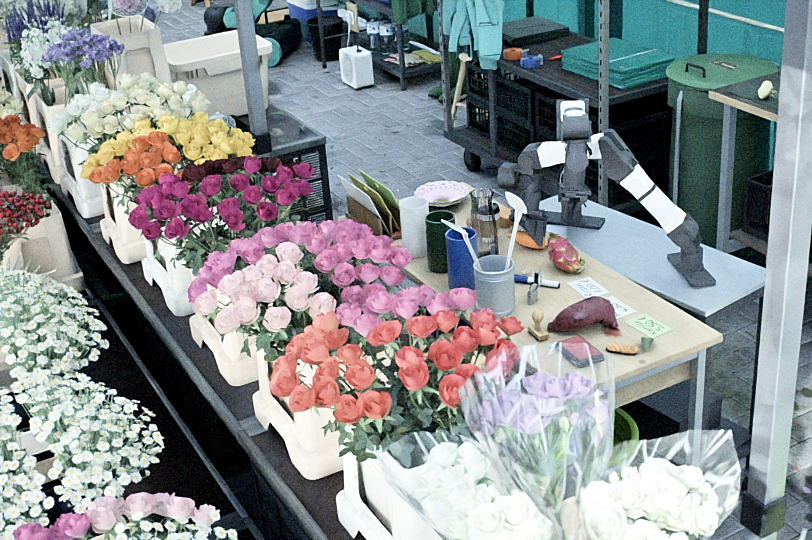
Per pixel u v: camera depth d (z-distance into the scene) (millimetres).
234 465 3278
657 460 1516
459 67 7083
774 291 1744
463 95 6488
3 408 2069
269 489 2768
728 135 4177
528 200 3241
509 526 1429
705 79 4430
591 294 3019
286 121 4949
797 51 1568
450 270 3067
